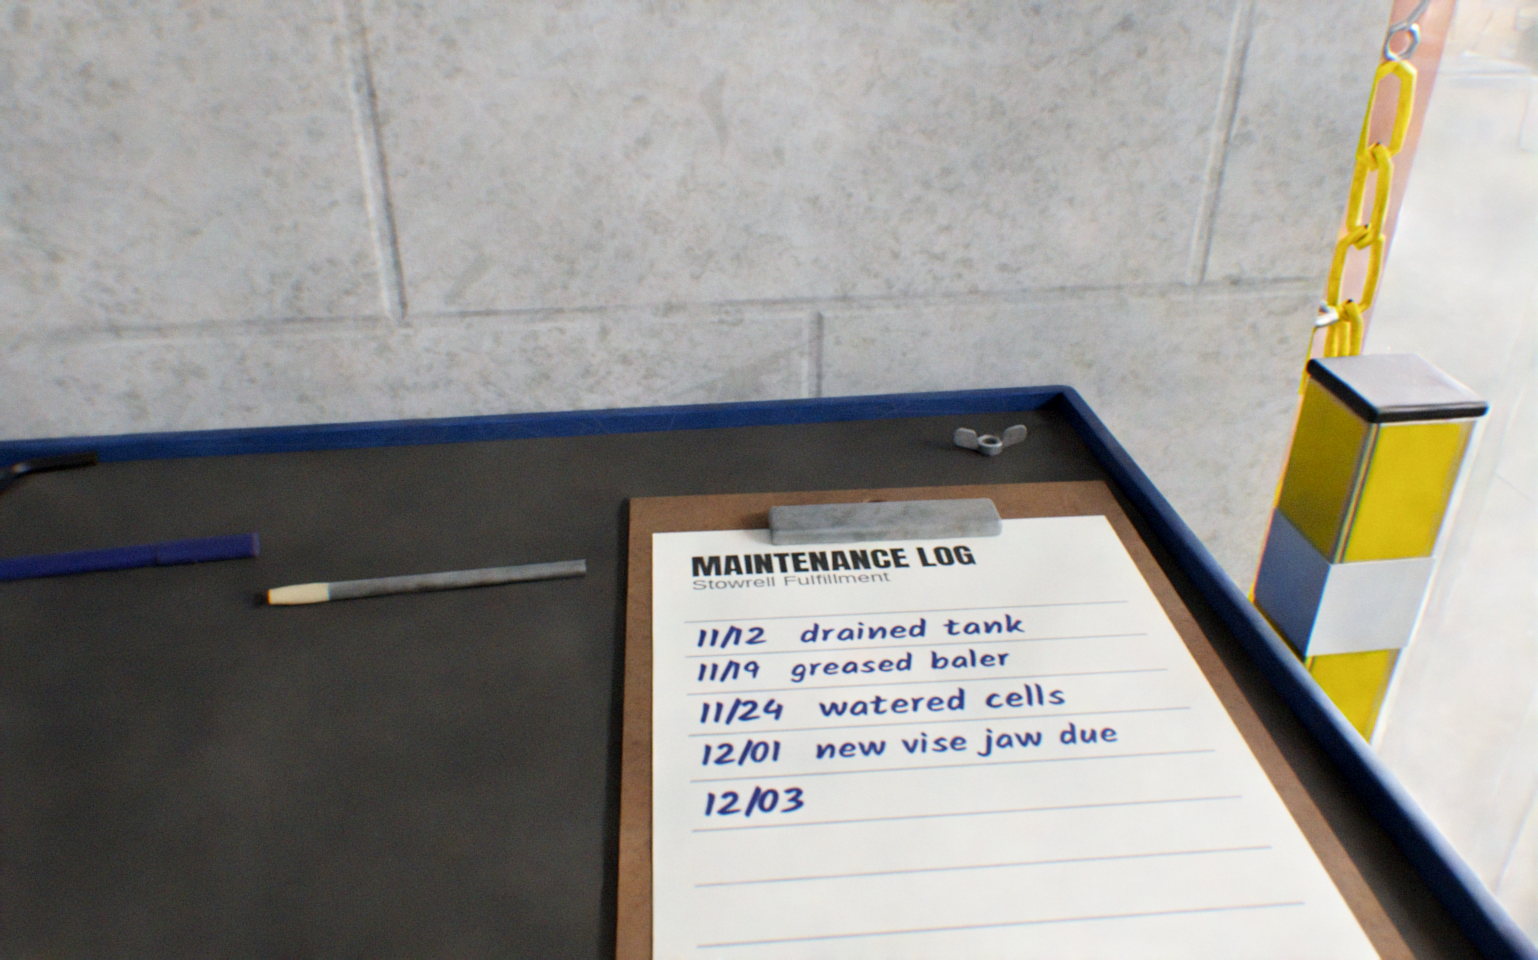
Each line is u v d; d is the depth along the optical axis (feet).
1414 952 1.122
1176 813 1.257
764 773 1.300
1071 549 1.696
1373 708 1.907
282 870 1.189
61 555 1.611
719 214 1.916
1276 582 1.895
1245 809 1.264
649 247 1.925
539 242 1.895
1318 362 1.751
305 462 1.904
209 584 1.611
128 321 1.859
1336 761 1.343
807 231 1.952
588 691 1.431
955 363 2.109
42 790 1.278
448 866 1.196
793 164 1.895
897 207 1.955
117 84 1.696
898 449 1.971
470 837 1.230
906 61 1.844
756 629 1.523
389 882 1.178
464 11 1.717
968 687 1.430
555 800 1.276
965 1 1.814
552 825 1.245
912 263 2.006
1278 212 2.061
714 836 1.221
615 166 1.855
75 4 1.641
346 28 1.705
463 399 2.004
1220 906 1.152
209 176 1.774
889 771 1.305
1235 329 2.160
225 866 1.192
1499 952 1.103
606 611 1.571
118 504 1.785
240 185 1.787
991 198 1.971
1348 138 2.014
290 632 1.522
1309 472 1.788
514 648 1.501
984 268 2.030
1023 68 1.876
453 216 1.855
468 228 1.868
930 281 2.026
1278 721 1.402
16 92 1.682
